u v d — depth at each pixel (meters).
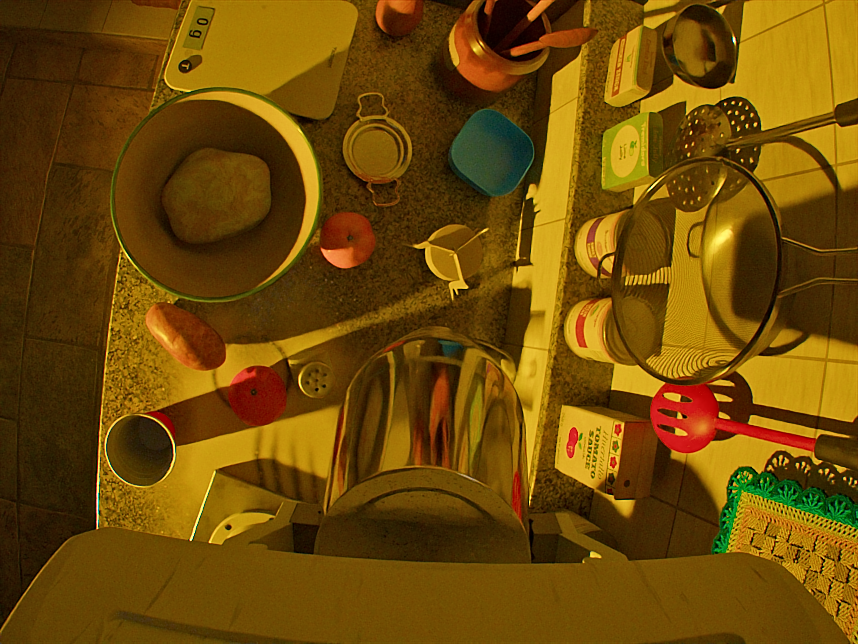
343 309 0.753
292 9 0.710
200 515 0.691
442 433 0.192
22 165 1.389
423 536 0.171
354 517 0.171
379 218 0.764
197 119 0.649
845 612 0.291
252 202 0.669
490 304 0.806
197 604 0.122
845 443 0.324
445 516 0.170
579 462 0.607
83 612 0.110
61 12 1.303
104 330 1.471
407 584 0.140
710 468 0.497
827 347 0.392
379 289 0.765
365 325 0.761
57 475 1.427
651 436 0.550
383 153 0.763
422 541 0.171
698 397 0.474
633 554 0.578
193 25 0.675
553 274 0.700
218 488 0.698
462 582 0.141
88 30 1.330
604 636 0.120
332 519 0.170
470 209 0.797
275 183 0.705
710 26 0.523
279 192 0.705
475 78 0.710
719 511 0.474
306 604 0.128
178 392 0.697
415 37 0.774
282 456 0.732
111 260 1.476
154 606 0.119
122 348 0.677
